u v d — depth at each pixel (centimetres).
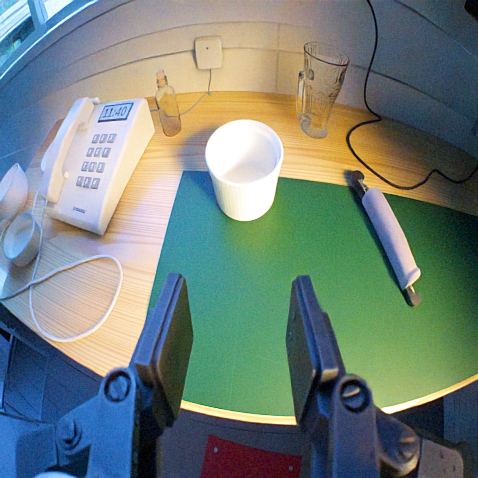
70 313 23.9
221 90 46.0
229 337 22.8
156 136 39.2
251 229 28.8
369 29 30.4
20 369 89.6
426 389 17.6
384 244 26.0
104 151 30.5
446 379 17.4
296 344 7.6
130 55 39.7
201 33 36.9
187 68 42.5
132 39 37.0
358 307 23.4
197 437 86.5
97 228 27.5
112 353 21.9
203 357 21.9
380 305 23.3
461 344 18.9
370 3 25.3
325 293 24.5
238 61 40.8
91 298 25.0
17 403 77.4
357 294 24.2
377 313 22.9
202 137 38.1
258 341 22.5
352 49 34.4
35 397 83.5
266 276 25.8
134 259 27.6
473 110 30.8
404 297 23.3
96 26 32.4
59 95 44.8
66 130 29.0
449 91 31.4
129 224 30.2
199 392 20.2
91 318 23.7
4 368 58.1
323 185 31.9
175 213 30.4
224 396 20.1
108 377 5.0
